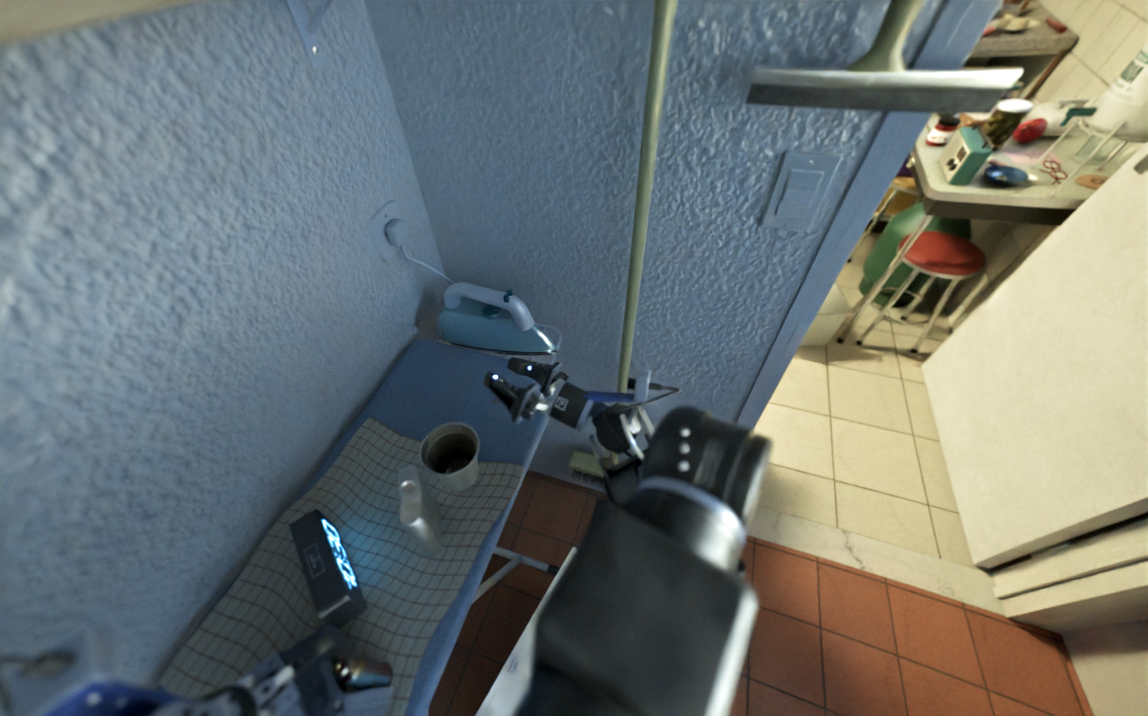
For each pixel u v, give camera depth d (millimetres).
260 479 676
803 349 2058
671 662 256
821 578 1428
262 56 546
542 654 282
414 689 553
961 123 1709
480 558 652
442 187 867
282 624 606
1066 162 1543
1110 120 1299
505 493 713
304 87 604
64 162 411
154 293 491
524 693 879
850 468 1668
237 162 542
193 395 553
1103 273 1262
